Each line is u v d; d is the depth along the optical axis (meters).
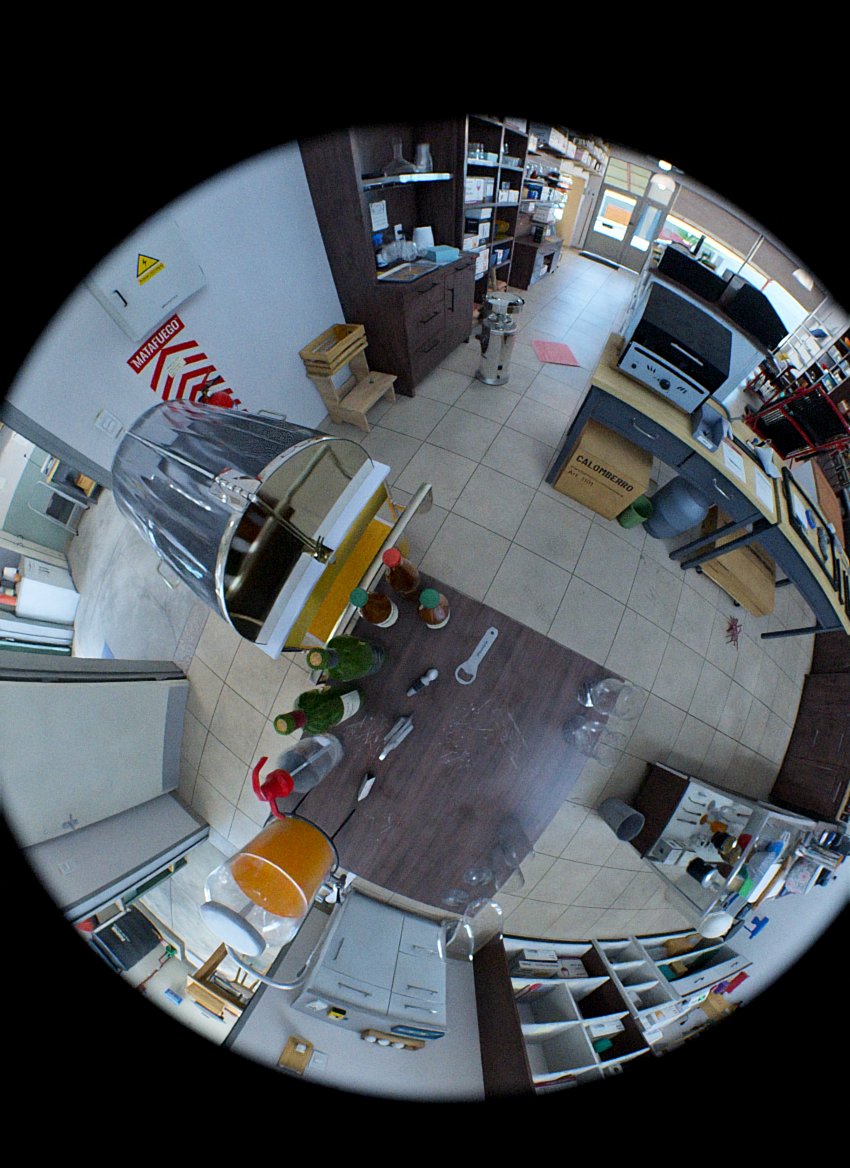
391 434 1.727
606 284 2.385
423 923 1.150
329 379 1.285
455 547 1.606
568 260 2.555
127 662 1.047
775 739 1.397
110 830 0.580
